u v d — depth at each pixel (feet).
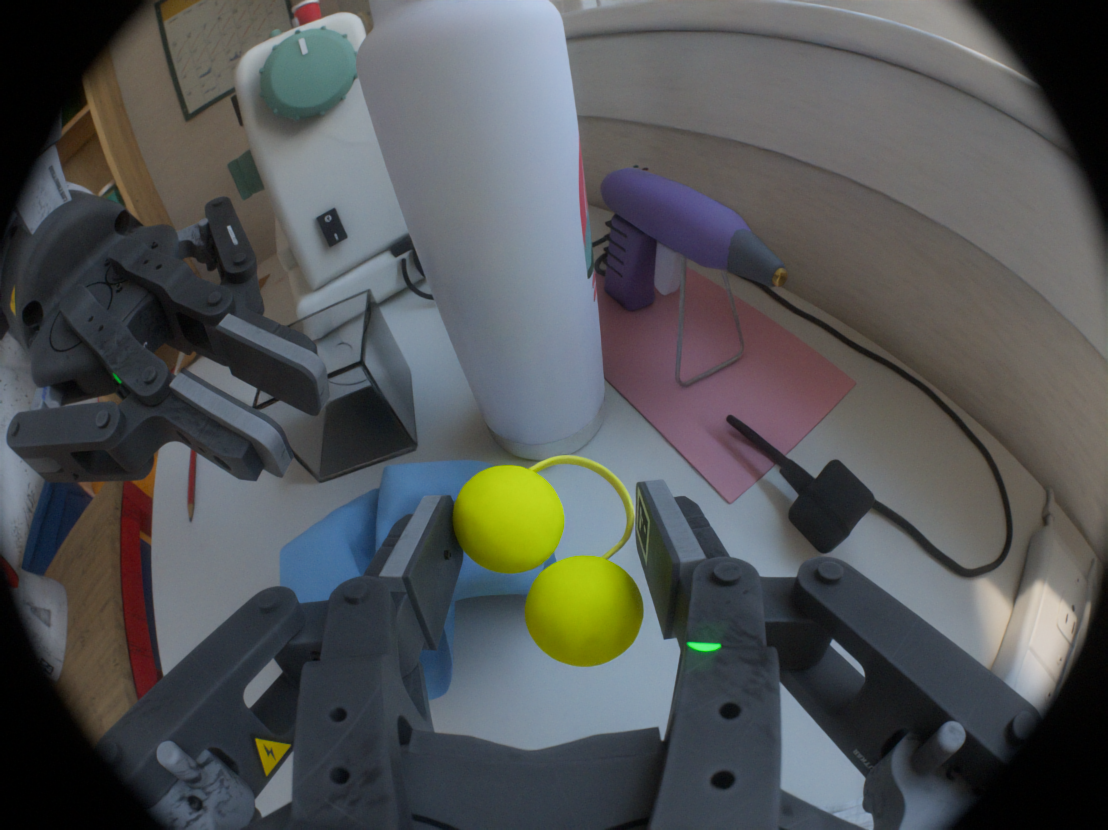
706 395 0.779
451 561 0.316
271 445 0.256
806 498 0.520
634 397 0.802
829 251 0.880
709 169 1.050
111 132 1.081
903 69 0.366
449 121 0.304
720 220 0.555
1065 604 0.199
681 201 0.603
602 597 0.268
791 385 0.762
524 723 0.447
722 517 0.617
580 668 0.496
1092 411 0.279
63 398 0.184
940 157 0.428
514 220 0.397
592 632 0.256
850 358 0.793
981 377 0.610
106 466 0.201
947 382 0.719
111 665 0.419
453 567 0.319
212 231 0.318
